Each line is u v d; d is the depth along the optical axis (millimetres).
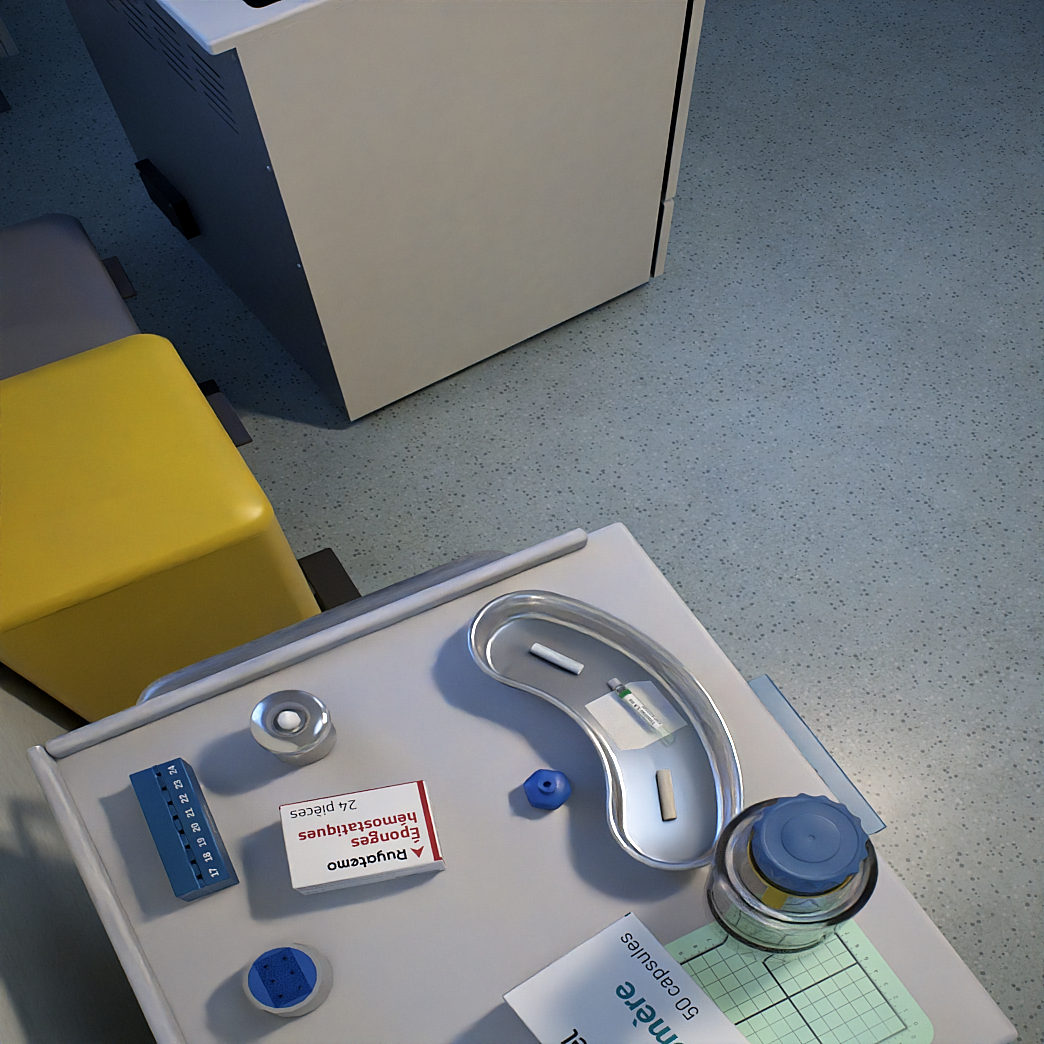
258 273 1786
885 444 1922
